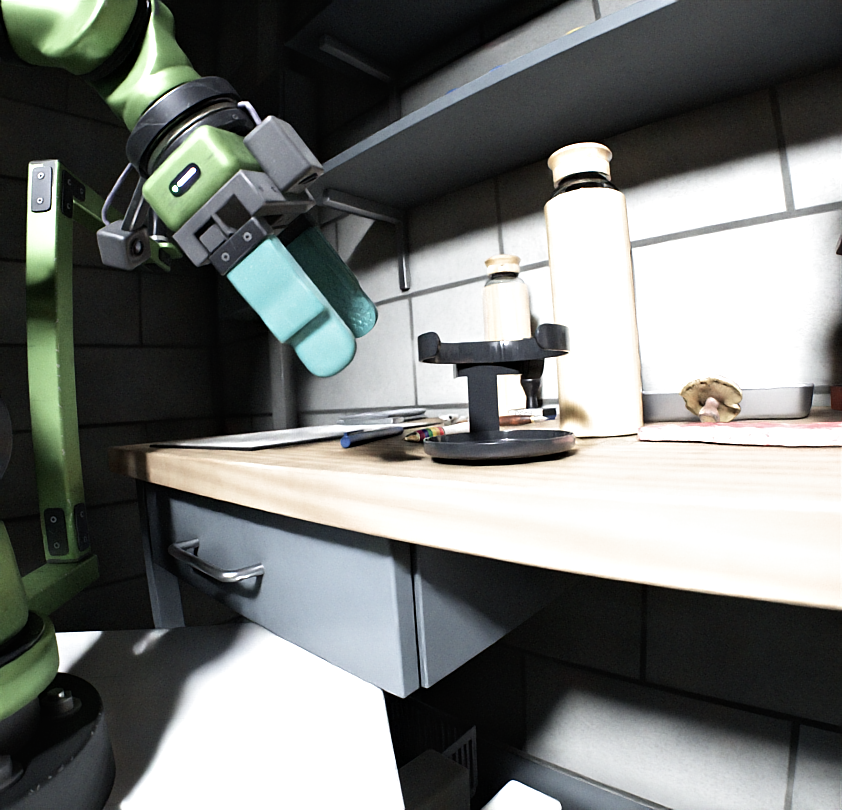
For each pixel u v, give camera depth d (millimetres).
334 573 354
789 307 577
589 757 791
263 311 241
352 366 1139
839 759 543
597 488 197
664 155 665
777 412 422
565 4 738
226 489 395
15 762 207
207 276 1562
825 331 551
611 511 186
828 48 478
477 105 622
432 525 248
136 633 460
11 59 222
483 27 848
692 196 645
